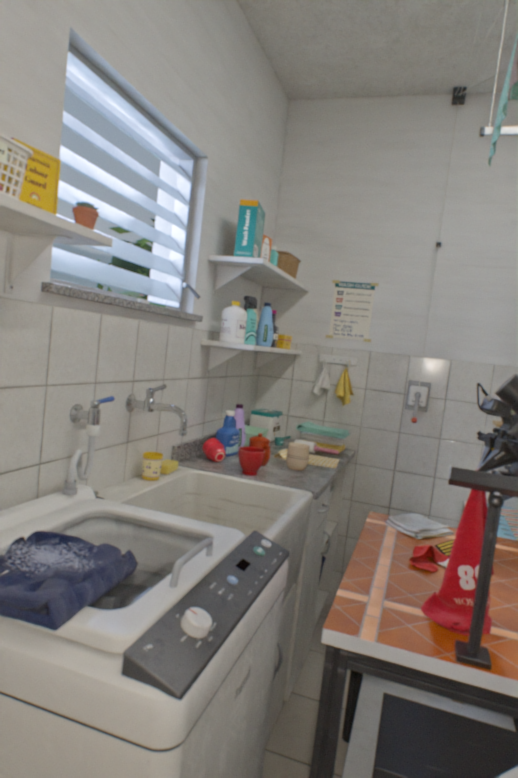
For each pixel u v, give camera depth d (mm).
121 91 1507
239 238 2099
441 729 1296
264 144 2537
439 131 2578
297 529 1640
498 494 947
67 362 1361
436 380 2624
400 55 2281
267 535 1348
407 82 2493
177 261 2006
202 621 769
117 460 1650
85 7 1262
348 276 2742
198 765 747
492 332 2542
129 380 1655
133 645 693
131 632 720
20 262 1133
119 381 1602
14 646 722
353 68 2426
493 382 2545
